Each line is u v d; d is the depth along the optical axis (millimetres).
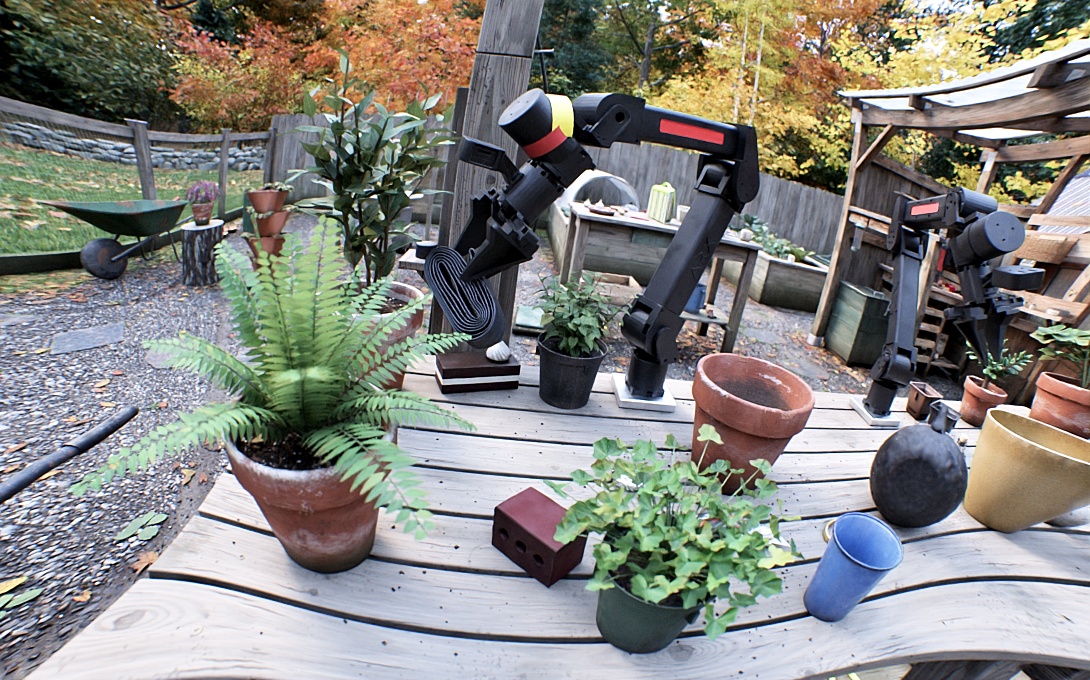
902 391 3245
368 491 329
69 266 2870
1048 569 461
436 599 367
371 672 279
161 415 1554
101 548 1002
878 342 3507
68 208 2538
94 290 2578
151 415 1538
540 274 4537
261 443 327
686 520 310
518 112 487
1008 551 479
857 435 760
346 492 310
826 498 578
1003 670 417
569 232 3249
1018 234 477
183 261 2926
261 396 330
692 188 6870
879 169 3426
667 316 701
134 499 1150
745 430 505
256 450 316
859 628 362
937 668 463
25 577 923
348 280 350
